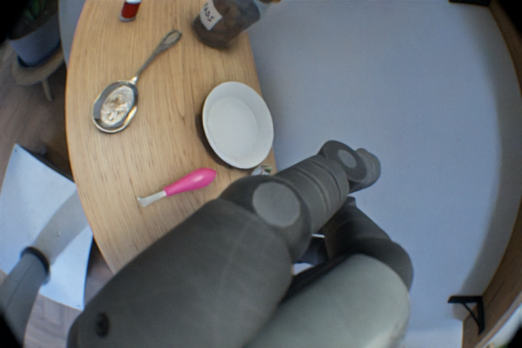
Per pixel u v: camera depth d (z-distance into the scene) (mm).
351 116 244
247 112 289
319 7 199
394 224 237
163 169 193
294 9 227
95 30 94
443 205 172
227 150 259
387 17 141
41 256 213
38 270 167
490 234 104
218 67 246
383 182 237
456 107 126
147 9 138
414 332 212
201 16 176
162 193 183
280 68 297
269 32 280
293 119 316
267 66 313
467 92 105
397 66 168
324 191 51
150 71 168
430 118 161
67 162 479
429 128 166
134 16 123
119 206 151
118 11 107
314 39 233
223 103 252
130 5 98
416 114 174
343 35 200
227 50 257
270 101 337
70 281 291
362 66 203
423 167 187
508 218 74
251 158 282
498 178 91
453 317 140
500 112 68
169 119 196
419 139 182
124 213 155
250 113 294
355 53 201
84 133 118
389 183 231
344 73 226
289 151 344
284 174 53
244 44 285
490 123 88
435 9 78
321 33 220
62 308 309
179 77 200
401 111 189
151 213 180
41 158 311
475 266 123
